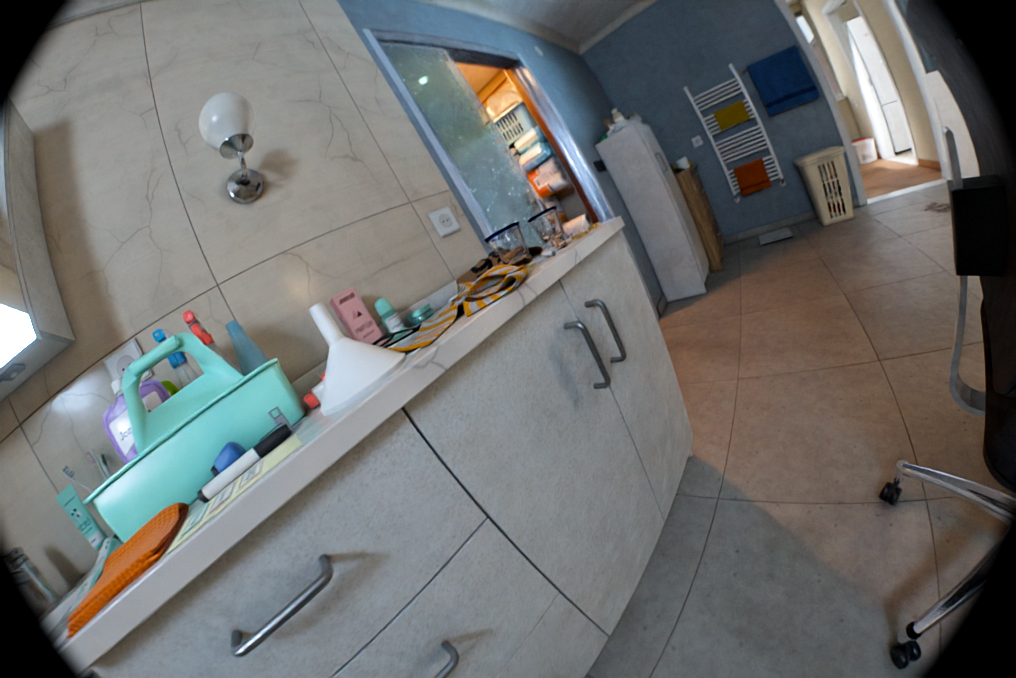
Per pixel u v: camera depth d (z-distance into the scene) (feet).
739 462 2.516
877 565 0.853
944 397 1.131
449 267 3.119
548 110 5.456
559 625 1.269
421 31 3.392
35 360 0.627
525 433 1.344
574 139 5.573
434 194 3.143
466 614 0.970
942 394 1.165
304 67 2.238
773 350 3.502
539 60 5.573
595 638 1.442
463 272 3.225
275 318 1.989
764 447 2.449
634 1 5.472
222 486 0.762
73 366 0.895
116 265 1.175
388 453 0.944
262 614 0.543
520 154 6.565
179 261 1.522
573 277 1.784
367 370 0.995
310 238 2.240
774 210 6.713
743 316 4.659
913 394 1.457
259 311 1.913
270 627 0.477
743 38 4.628
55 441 0.704
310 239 2.241
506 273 1.688
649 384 2.253
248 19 1.754
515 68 5.223
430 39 3.502
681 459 2.580
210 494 0.722
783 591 1.245
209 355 1.235
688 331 5.376
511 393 1.331
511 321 1.401
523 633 1.116
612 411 1.837
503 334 1.357
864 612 0.694
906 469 0.985
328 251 2.333
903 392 1.570
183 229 1.545
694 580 1.787
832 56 5.818
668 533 2.341
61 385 0.808
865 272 3.173
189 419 0.887
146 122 1.244
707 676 1.052
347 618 0.701
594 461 1.645
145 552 0.393
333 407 0.940
